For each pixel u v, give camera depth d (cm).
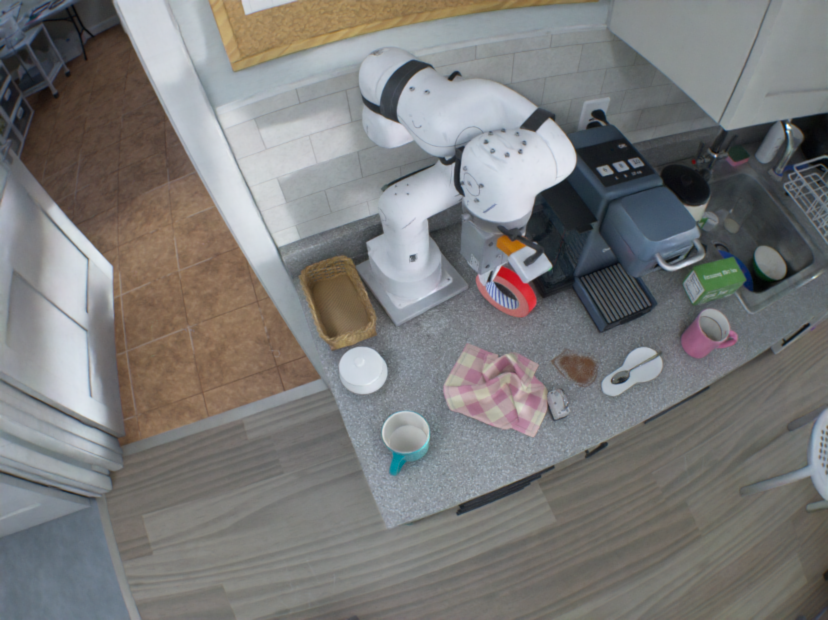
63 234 182.2
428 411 94.4
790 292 101.3
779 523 151.7
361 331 96.5
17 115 289.4
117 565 159.2
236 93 67.6
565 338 99.8
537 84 86.4
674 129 113.5
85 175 265.3
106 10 363.6
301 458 180.6
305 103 73.6
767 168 121.5
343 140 83.9
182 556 162.5
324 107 75.8
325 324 103.5
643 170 80.0
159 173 257.3
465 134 51.4
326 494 173.9
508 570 157.3
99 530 166.4
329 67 69.9
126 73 322.5
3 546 159.1
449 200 84.2
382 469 89.6
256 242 97.9
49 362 147.5
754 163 122.4
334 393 97.0
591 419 91.6
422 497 86.8
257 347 202.8
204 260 225.4
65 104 314.9
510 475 87.7
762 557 146.2
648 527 159.6
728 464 167.1
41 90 338.1
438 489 87.4
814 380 178.9
